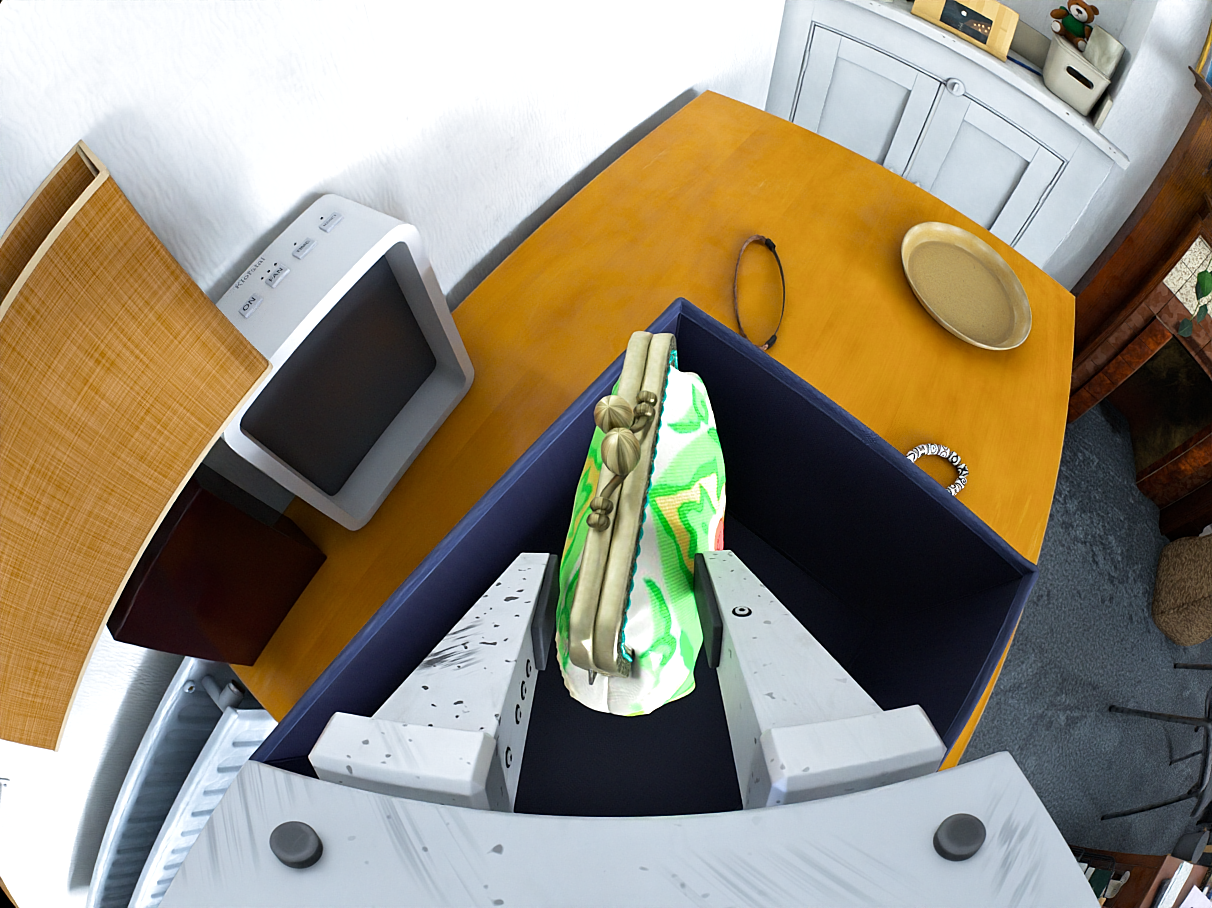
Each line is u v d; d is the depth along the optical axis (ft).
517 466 0.982
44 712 0.561
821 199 2.484
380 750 0.195
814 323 2.159
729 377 1.218
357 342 1.556
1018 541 1.764
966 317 2.173
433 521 1.835
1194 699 3.069
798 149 2.662
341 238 1.236
